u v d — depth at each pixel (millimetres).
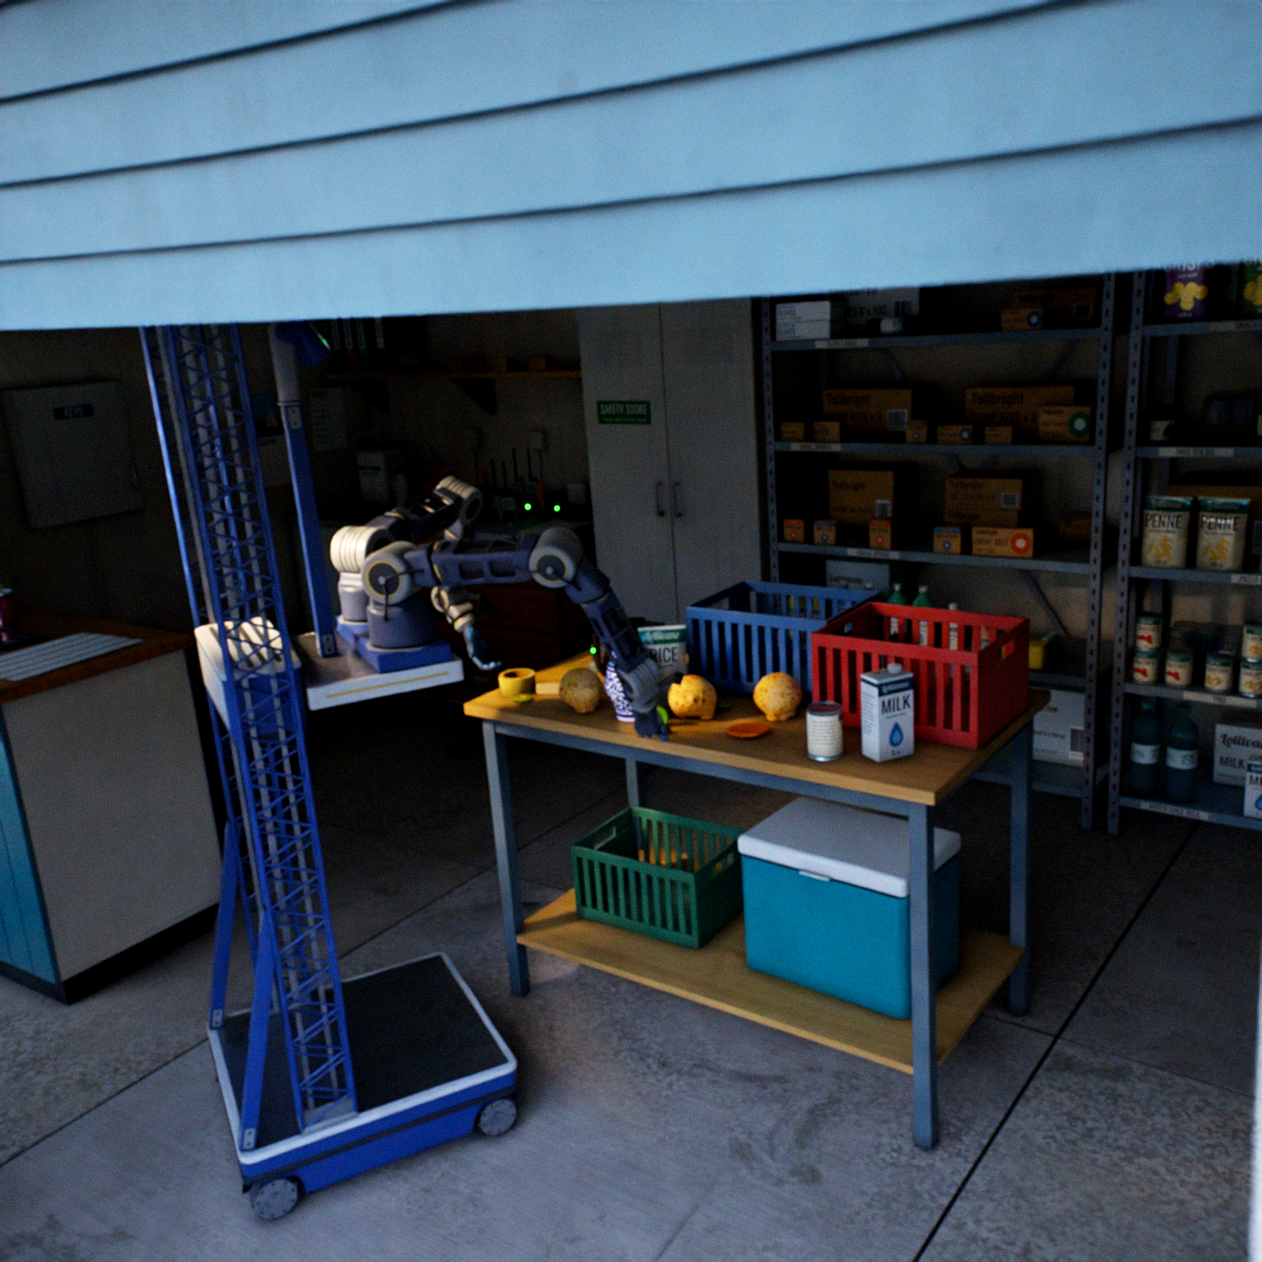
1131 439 3863
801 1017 2992
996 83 495
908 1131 2879
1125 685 4078
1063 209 501
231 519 2865
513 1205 2736
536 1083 3133
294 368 2614
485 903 4052
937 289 4453
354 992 3251
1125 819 4341
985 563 4236
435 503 3095
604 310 4873
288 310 776
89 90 799
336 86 680
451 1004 3163
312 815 2565
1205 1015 3244
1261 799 3953
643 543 5067
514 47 608
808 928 3055
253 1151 2688
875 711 2674
